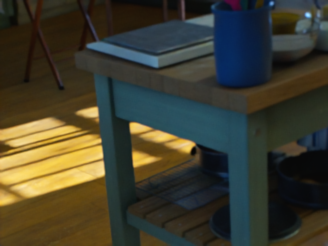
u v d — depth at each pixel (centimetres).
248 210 163.1
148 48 172.5
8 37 627.4
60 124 419.9
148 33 185.3
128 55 178.6
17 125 426.7
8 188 349.2
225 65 152.5
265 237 168.5
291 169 204.5
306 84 157.3
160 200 203.7
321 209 188.4
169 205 200.4
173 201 202.9
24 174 361.9
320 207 188.2
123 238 208.7
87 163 365.2
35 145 395.1
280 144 164.5
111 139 197.6
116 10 674.6
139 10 663.6
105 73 185.0
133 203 207.0
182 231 186.8
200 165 211.1
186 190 202.5
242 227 166.4
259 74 151.8
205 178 207.8
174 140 379.1
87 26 499.0
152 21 619.8
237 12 146.5
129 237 209.7
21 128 421.4
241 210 164.9
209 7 615.5
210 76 162.1
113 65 181.2
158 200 203.8
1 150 394.2
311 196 188.0
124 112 191.1
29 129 418.4
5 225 315.3
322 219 184.1
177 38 177.7
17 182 354.2
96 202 325.1
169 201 198.1
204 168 209.5
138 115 186.7
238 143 158.9
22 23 665.4
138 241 212.0
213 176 207.6
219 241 180.2
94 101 449.6
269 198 197.4
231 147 161.1
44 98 466.1
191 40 174.6
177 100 172.7
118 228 208.9
